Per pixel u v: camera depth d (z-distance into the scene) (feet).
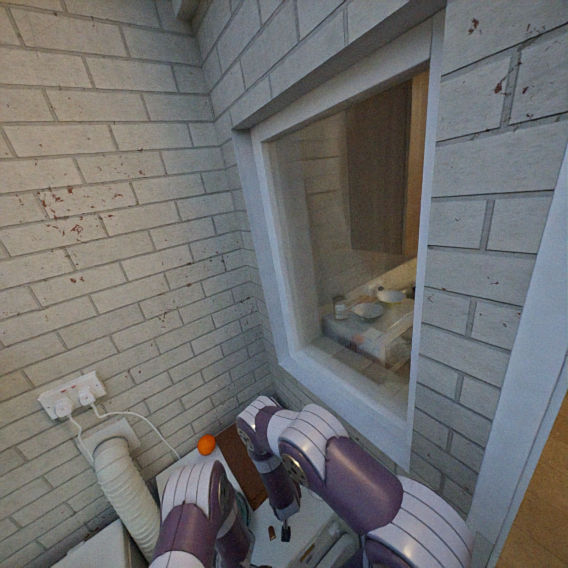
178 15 2.292
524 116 0.881
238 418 1.640
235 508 1.488
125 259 2.545
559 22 0.758
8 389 2.253
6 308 2.120
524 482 1.516
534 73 0.830
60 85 1.996
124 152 2.334
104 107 2.179
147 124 2.386
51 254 2.206
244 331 3.638
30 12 1.823
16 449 2.393
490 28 0.874
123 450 2.730
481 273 1.159
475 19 0.895
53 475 2.631
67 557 2.619
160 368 3.033
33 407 2.392
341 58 1.419
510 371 1.205
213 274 3.145
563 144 0.833
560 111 0.814
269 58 1.750
